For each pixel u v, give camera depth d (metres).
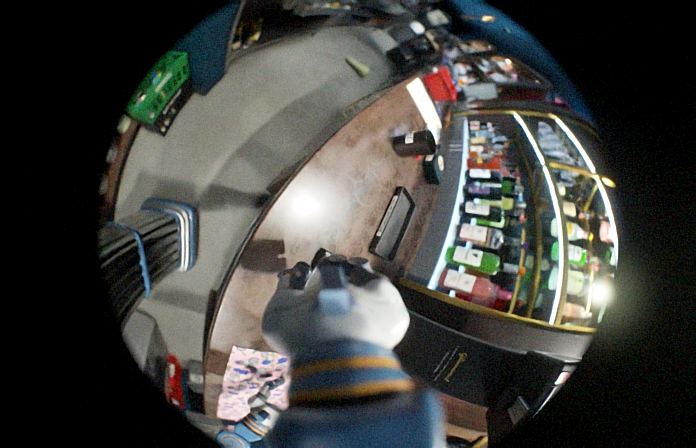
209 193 0.705
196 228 0.628
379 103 0.308
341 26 0.806
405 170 0.420
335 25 0.743
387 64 1.591
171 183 0.452
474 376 0.104
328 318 0.067
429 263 0.513
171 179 0.446
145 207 0.232
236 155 0.790
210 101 0.472
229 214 0.841
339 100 1.248
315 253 0.264
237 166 0.817
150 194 0.309
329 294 0.066
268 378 0.196
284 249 0.224
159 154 0.298
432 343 0.193
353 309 0.074
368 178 0.323
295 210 0.228
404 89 0.374
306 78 0.939
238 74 0.514
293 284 0.121
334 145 0.253
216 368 0.111
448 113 0.708
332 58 1.005
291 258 0.234
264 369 0.192
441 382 0.131
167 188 0.432
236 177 0.831
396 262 0.461
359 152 0.294
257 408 0.082
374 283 0.105
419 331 0.221
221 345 0.137
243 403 0.117
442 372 0.144
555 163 0.209
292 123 1.018
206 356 0.107
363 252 0.349
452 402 0.197
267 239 0.203
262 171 0.960
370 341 0.058
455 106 0.707
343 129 0.258
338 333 0.059
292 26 0.421
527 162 0.530
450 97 0.482
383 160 0.348
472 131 0.728
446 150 0.701
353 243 0.323
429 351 0.185
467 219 0.591
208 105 0.476
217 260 0.796
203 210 0.690
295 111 0.999
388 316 0.083
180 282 0.542
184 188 0.547
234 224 0.878
